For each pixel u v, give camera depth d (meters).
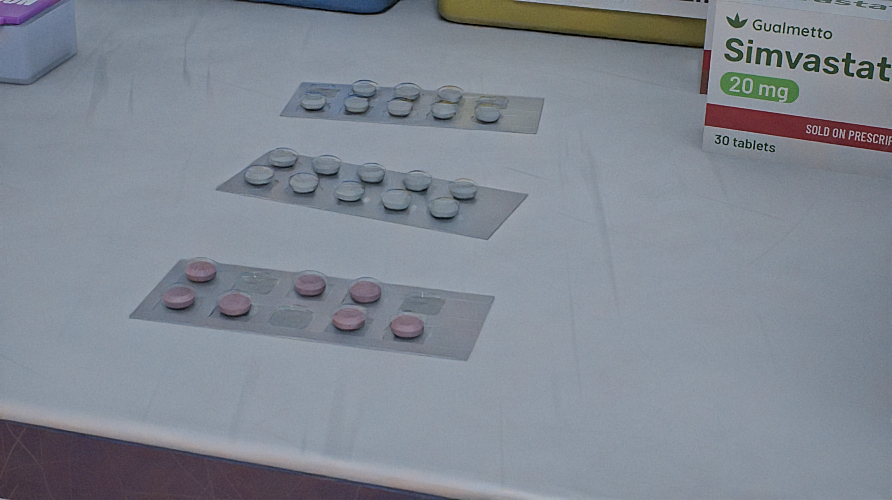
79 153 0.519
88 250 0.452
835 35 0.505
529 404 0.379
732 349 0.408
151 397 0.378
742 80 0.521
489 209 0.485
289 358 0.397
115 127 0.542
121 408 0.373
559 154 0.530
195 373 0.389
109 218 0.472
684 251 0.462
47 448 0.373
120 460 0.369
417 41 0.639
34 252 0.449
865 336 0.416
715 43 0.520
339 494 0.356
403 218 0.477
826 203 0.497
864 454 0.363
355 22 0.661
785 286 0.442
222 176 0.504
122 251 0.452
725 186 0.508
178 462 0.364
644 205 0.492
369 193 0.494
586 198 0.496
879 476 0.355
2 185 0.493
